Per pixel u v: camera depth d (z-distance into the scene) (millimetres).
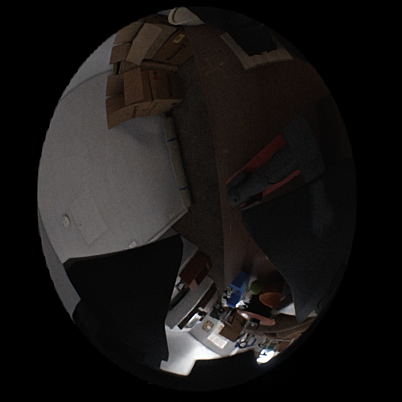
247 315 224
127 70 390
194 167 1331
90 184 681
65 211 387
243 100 106
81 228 594
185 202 1587
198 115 942
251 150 136
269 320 141
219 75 103
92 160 656
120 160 941
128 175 1055
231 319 281
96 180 740
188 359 876
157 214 1460
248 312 204
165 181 1485
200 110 891
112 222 951
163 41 254
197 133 1059
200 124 976
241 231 220
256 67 60
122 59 230
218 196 1255
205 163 1184
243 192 117
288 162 64
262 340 816
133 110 689
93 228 740
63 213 355
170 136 1198
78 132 395
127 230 1121
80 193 578
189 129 1104
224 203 223
